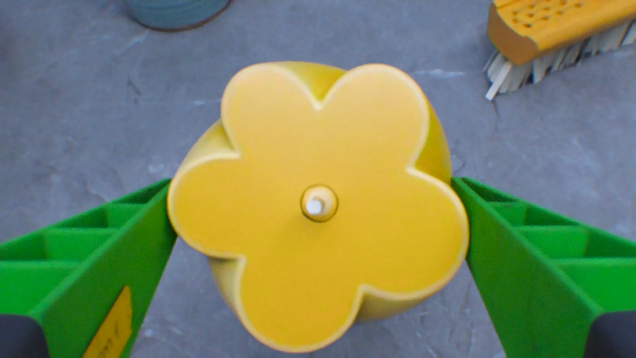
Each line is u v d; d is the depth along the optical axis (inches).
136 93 14.82
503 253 3.72
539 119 13.62
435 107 14.01
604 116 13.57
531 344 3.23
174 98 14.65
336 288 4.53
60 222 3.82
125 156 13.64
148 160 13.54
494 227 3.91
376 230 4.51
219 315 11.23
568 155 12.98
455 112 13.88
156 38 16.01
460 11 15.98
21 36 16.40
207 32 16.04
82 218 4.00
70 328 2.80
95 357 3.08
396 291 4.51
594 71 14.42
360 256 4.52
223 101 4.56
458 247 4.49
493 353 10.52
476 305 11.07
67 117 14.47
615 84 14.14
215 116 14.22
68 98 14.86
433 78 14.57
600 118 13.54
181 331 11.08
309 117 4.52
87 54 15.79
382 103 4.50
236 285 4.57
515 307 3.49
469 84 14.38
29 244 3.55
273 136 4.54
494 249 3.91
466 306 11.07
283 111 4.53
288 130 4.53
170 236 4.76
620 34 14.35
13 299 3.15
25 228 12.63
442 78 14.55
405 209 4.50
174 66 15.32
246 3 16.67
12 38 16.37
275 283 4.55
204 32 16.04
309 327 4.54
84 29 16.41
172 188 4.58
